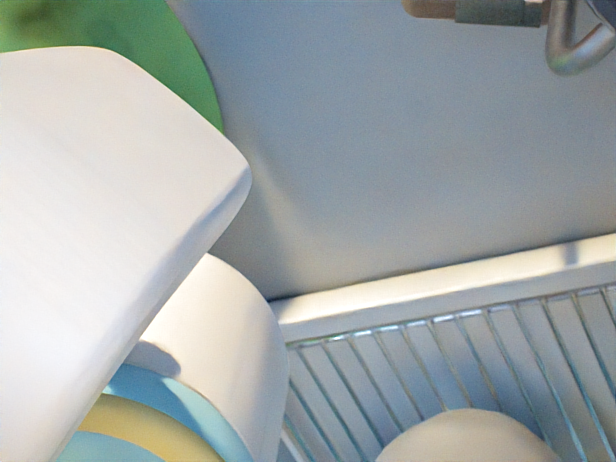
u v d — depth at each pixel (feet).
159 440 0.949
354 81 1.894
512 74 1.840
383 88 1.893
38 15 1.703
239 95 1.945
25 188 0.638
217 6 1.853
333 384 2.291
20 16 1.688
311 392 2.314
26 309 0.622
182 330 1.109
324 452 2.388
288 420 2.231
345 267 2.128
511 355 2.172
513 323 2.125
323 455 2.389
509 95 1.863
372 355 2.228
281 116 1.956
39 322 0.622
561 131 1.887
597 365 2.153
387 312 2.158
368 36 1.841
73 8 1.740
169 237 0.663
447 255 2.075
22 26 1.685
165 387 0.997
